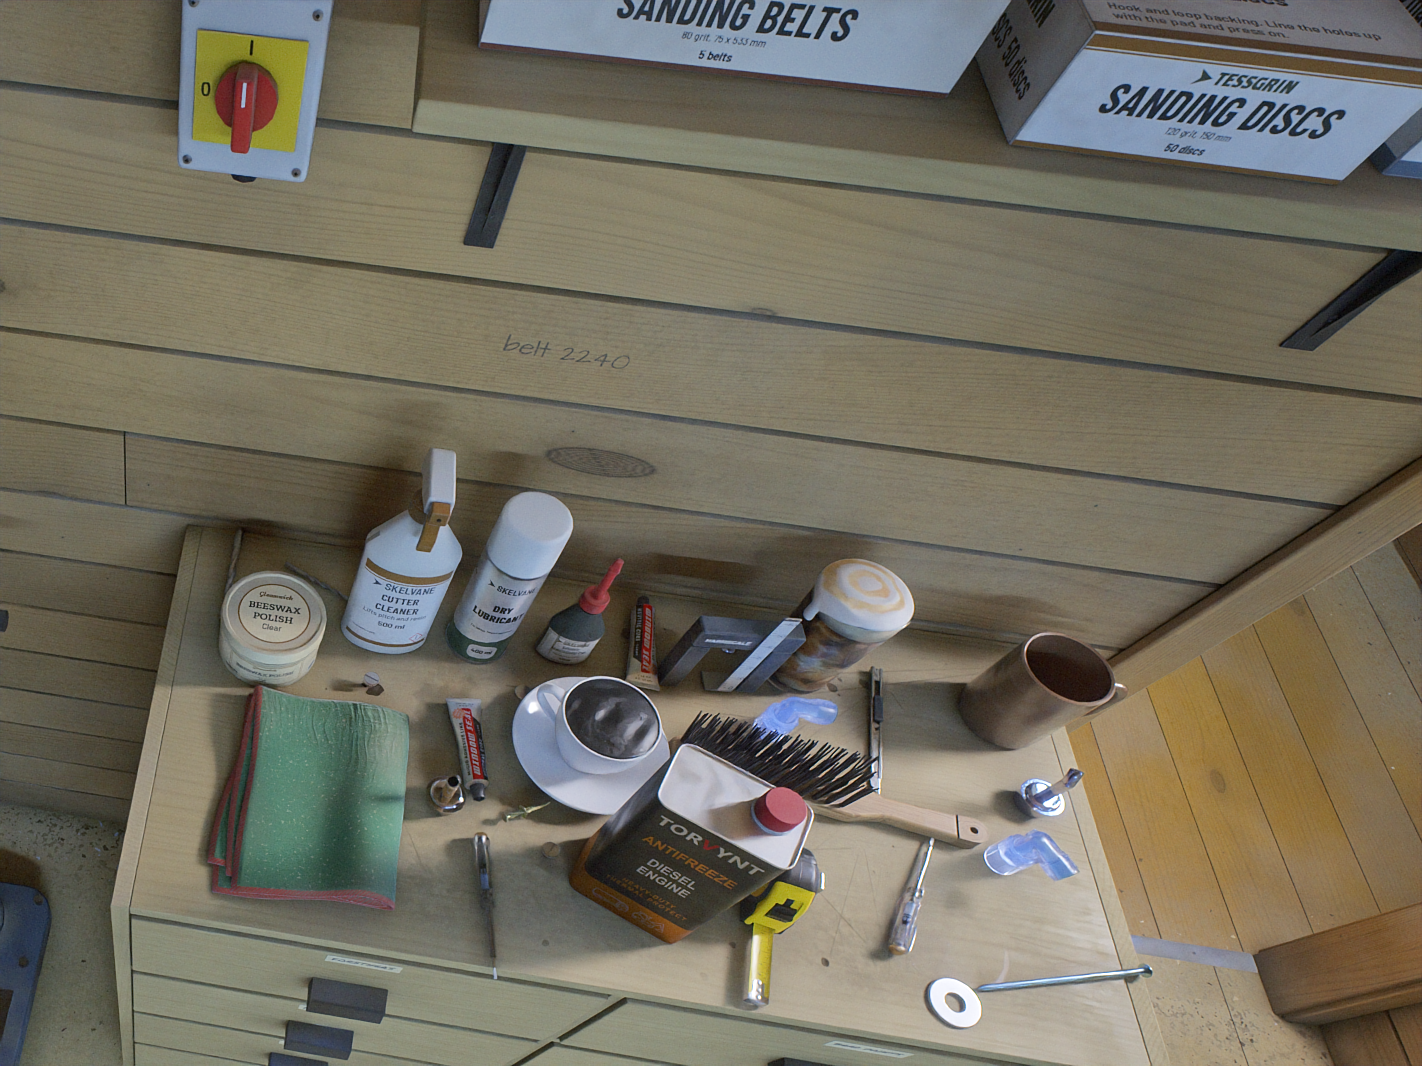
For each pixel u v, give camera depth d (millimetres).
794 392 882
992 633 1102
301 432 1015
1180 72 487
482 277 837
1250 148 508
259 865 944
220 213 826
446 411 962
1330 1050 1787
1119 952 936
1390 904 1932
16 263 899
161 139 781
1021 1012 907
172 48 723
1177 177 517
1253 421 835
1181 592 1007
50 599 1339
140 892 941
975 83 556
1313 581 948
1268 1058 1782
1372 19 490
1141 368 812
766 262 786
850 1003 907
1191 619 1016
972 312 794
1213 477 887
